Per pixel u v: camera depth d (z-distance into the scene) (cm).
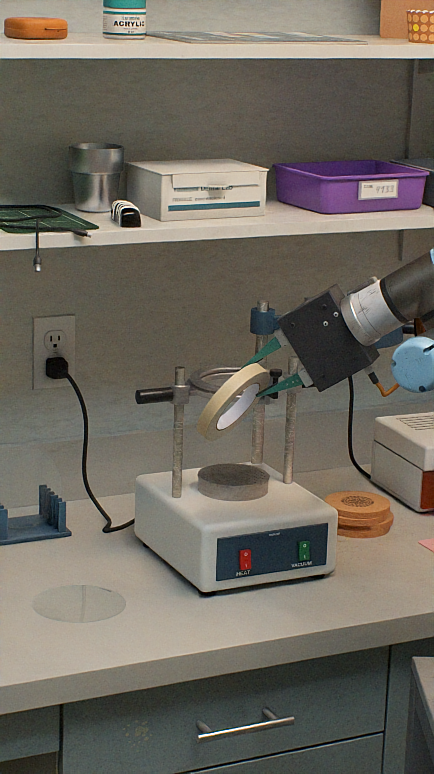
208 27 246.4
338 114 260.0
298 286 264.8
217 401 201.9
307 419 269.9
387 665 218.3
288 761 215.1
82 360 251.3
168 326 256.3
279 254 261.7
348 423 264.4
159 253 252.4
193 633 207.3
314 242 264.0
